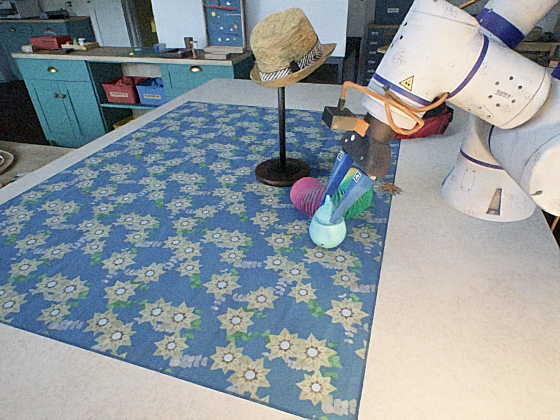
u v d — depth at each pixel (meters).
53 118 3.104
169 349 0.548
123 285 0.664
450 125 1.298
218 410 0.471
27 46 2.849
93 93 2.851
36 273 0.697
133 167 1.073
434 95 0.566
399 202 0.879
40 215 0.867
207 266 0.701
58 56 2.743
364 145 0.614
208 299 0.630
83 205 0.901
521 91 0.537
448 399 0.475
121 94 2.868
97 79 2.849
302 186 0.808
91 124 3.024
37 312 0.615
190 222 0.827
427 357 0.527
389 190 0.919
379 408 0.468
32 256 0.740
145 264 0.711
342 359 0.526
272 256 0.721
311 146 1.170
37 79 2.933
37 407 0.480
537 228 0.778
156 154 1.147
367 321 0.582
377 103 0.573
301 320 0.587
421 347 0.541
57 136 3.186
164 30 2.920
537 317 0.582
